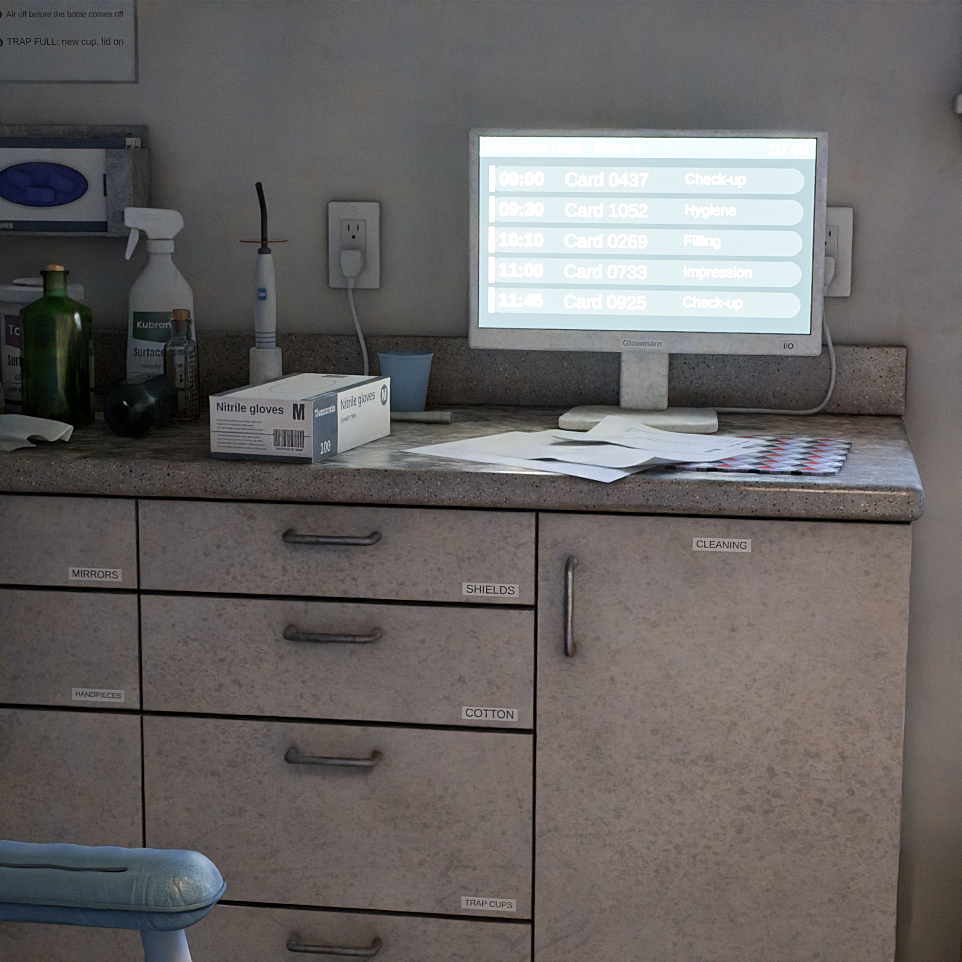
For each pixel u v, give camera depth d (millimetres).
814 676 2276
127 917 1319
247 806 2402
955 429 2752
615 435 2520
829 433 2581
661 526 2275
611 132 2595
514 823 2356
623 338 2634
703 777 2313
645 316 2624
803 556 2257
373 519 2324
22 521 2388
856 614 2258
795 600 2266
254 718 2393
